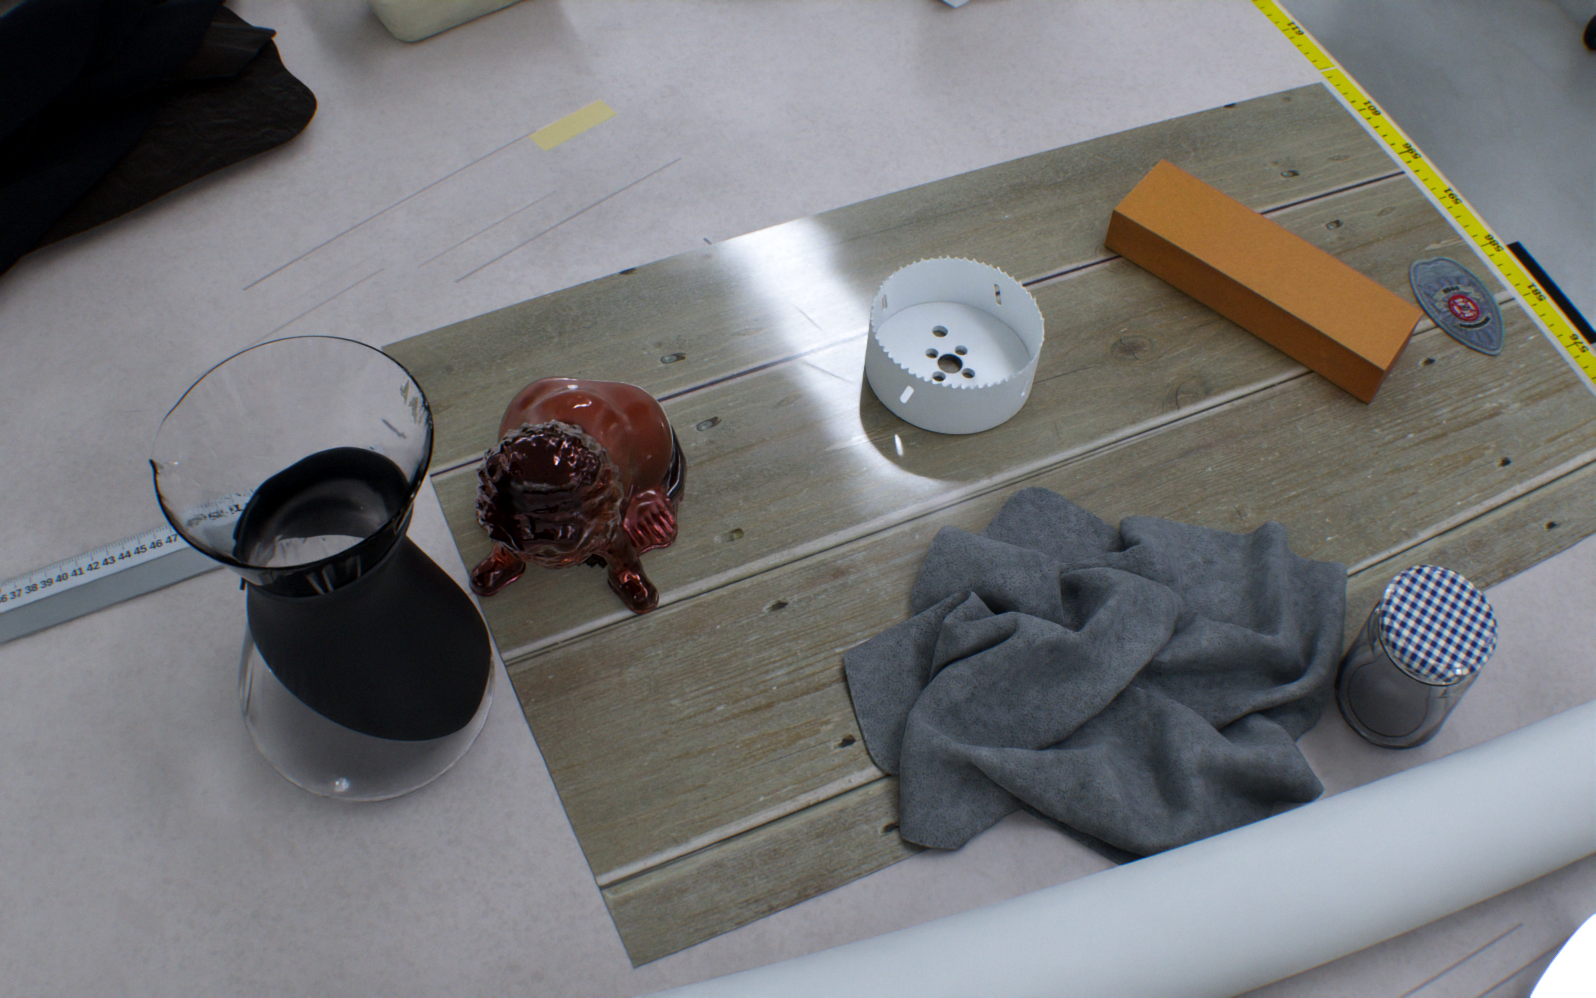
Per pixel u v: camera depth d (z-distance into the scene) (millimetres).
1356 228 1074
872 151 1088
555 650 851
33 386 939
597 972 750
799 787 812
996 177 1078
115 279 994
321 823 785
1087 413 962
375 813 791
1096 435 953
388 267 1007
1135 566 868
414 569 740
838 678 850
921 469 932
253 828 781
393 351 965
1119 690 828
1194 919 696
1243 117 1135
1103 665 827
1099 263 1036
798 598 877
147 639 840
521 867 779
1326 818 733
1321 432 964
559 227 1033
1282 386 984
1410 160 1123
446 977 743
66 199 977
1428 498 939
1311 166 1108
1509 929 775
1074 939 689
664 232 1034
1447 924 777
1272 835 727
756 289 1007
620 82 1120
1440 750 838
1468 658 773
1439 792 738
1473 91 2621
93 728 806
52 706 812
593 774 810
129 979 727
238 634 846
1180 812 788
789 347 980
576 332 980
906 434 946
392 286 997
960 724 816
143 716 813
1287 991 755
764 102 1113
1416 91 2604
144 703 817
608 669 846
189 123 1045
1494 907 783
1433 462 955
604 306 993
